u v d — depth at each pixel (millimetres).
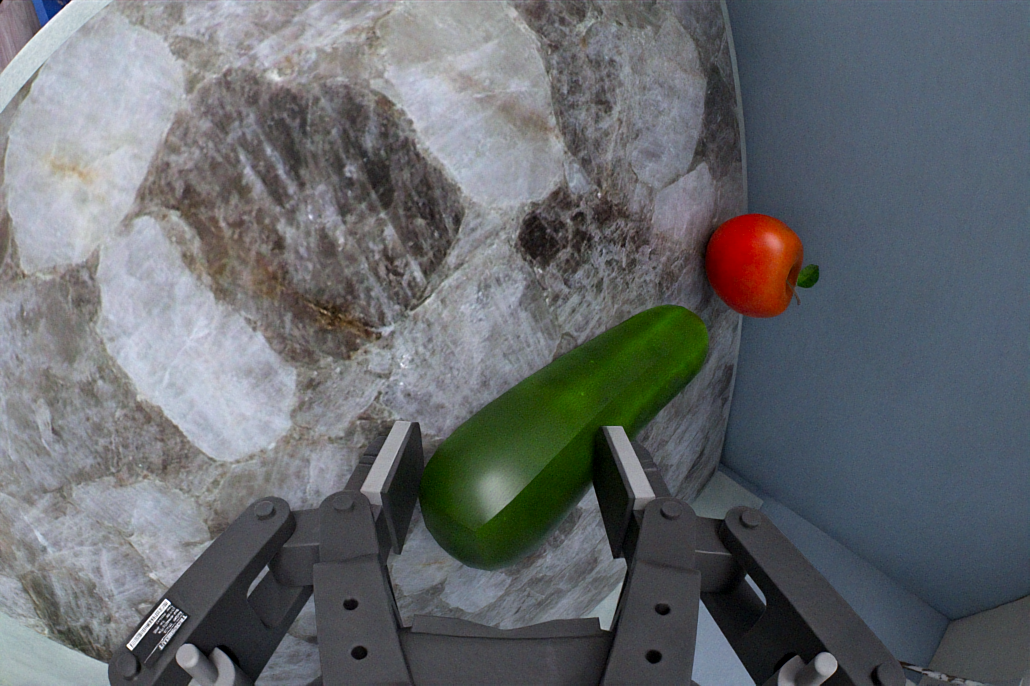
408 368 119
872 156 141
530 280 135
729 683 330
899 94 100
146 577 75
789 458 396
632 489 87
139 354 62
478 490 97
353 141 78
